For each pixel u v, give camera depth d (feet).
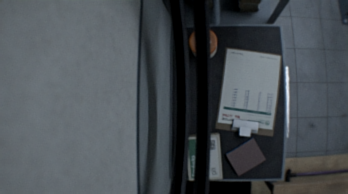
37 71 0.619
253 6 2.736
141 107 1.658
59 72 0.732
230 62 2.577
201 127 1.547
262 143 2.451
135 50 1.528
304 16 5.391
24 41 0.556
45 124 0.655
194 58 2.680
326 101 5.139
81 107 0.877
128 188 1.353
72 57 0.810
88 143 0.920
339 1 5.132
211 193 5.507
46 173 0.638
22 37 0.546
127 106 1.386
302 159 4.600
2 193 0.445
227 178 2.502
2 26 0.467
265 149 2.438
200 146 1.507
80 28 0.855
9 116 0.504
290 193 2.624
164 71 2.441
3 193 0.449
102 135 1.052
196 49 1.434
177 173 1.456
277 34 2.494
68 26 0.772
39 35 0.619
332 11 5.211
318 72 5.234
